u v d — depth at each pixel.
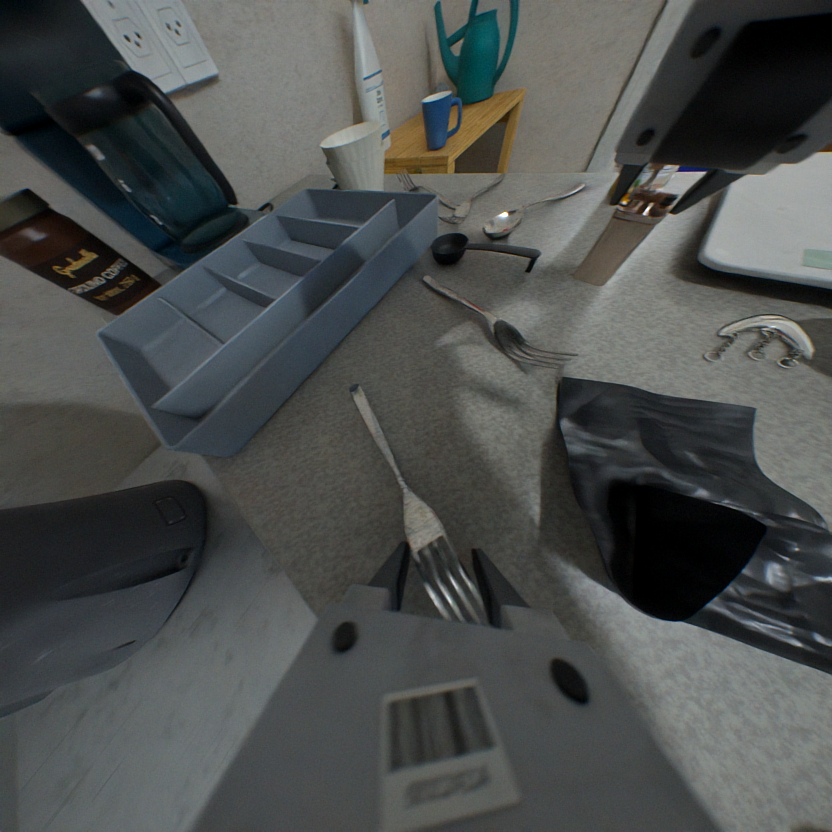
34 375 0.340
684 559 0.076
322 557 0.125
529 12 0.515
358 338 0.207
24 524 0.186
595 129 0.593
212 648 0.222
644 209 0.135
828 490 0.098
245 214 0.336
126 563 0.218
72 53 0.220
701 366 0.134
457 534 0.117
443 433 0.146
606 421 0.126
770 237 0.149
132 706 0.212
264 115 0.412
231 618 0.231
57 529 0.196
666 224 0.200
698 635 0.086
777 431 0.112
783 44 0.059
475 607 0.102
